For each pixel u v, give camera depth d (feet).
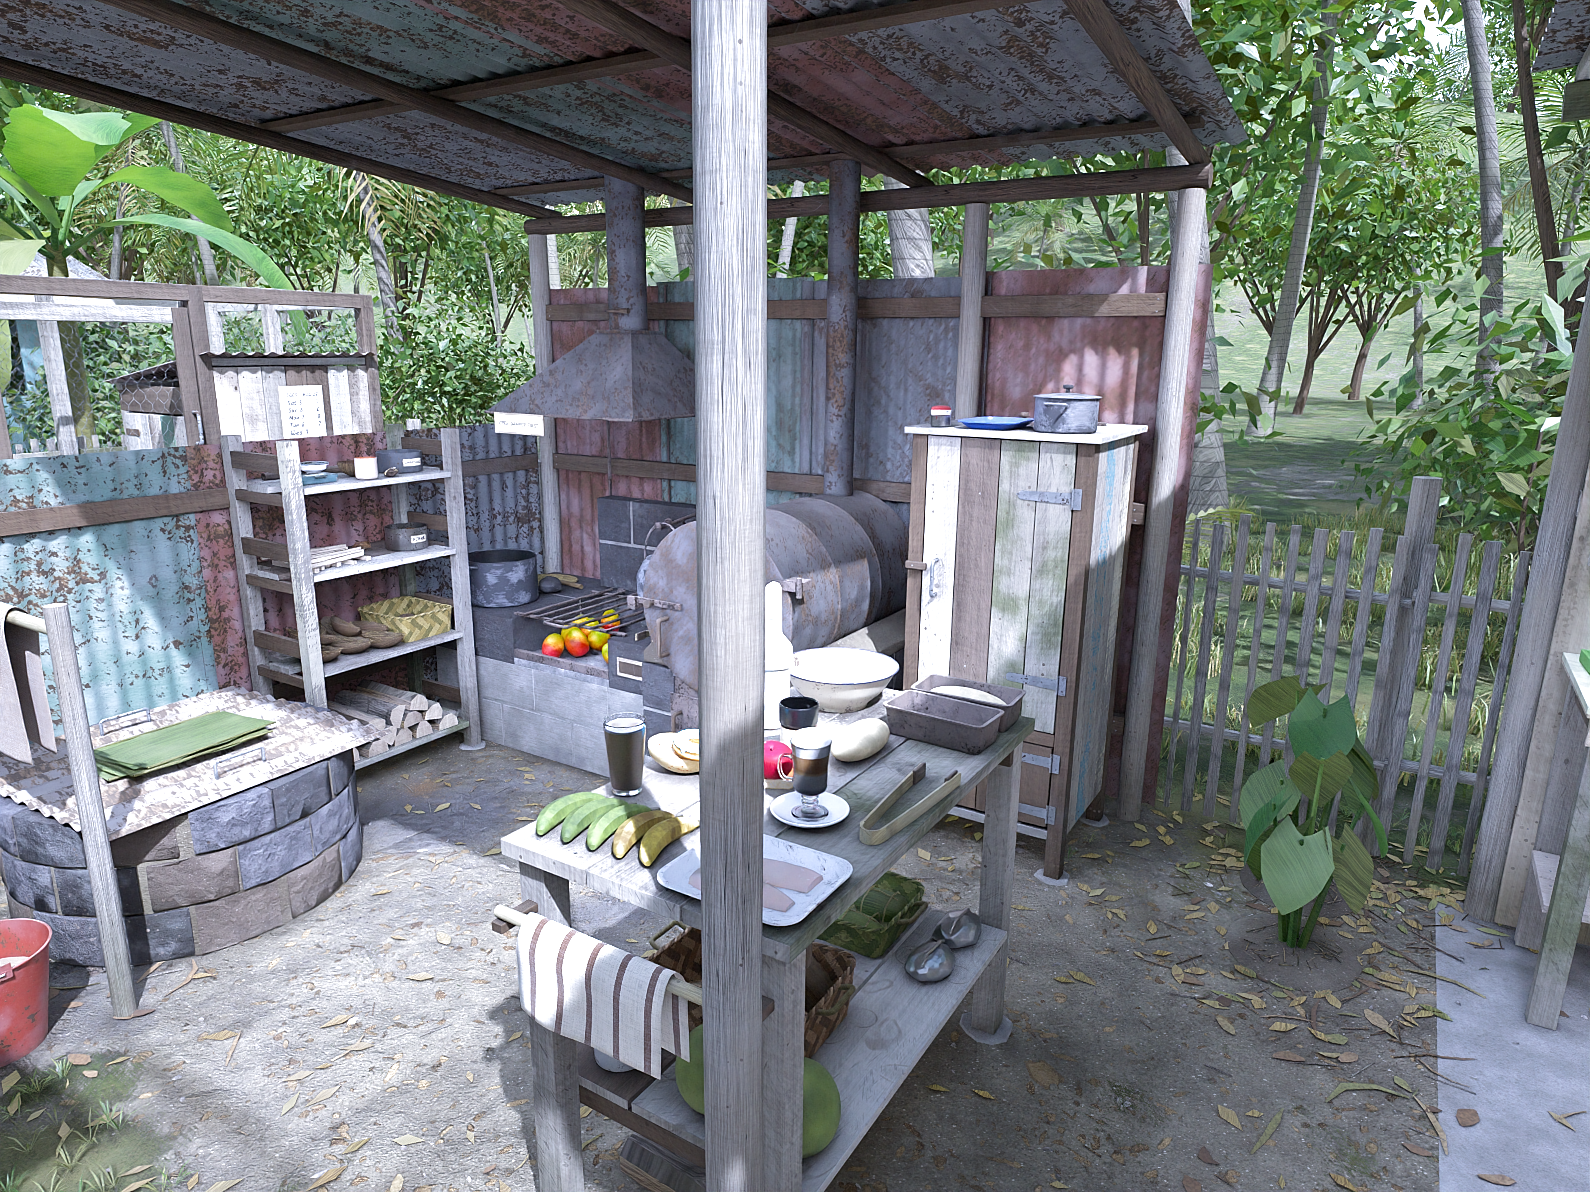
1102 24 7.016
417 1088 7.633
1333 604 10.894
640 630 13.059
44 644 10.584
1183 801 12.219
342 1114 7.367
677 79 9.446
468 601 13.667
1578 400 8.838
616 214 12.876
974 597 10.527
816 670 8.346
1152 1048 8.154
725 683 4.115
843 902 5.225
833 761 6.924
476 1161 6.955
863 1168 6.930
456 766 13.480
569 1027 5.385
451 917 9.921
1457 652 18.222
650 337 13.327
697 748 6.494
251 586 12.197
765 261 3.829
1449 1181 6.863
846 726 7.555
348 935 9.601
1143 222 64.285
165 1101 7.473
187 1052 7.993
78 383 20.699
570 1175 6.359
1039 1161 7.004
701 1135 5.865
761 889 4.496
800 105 10.181
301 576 11.516
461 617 13.631
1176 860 11.177
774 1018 5.012
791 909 5.075
